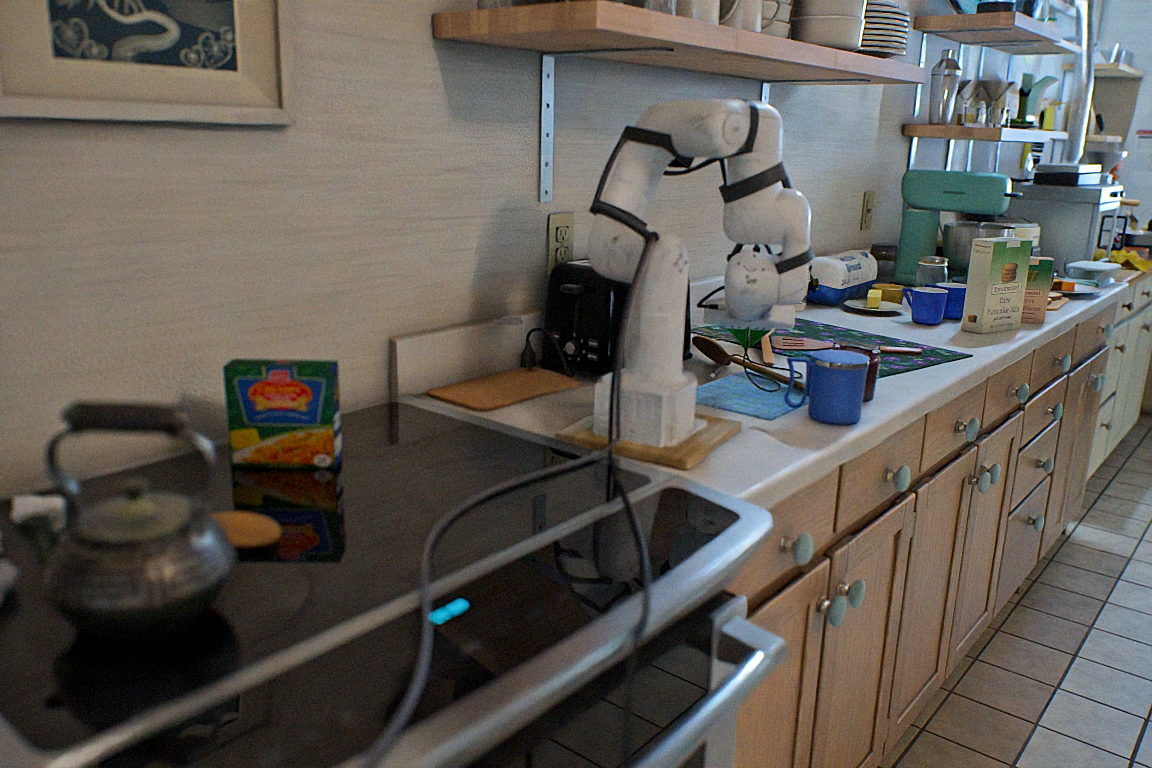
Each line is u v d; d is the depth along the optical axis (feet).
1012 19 8.874
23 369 3.498
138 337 3.817
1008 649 8.368
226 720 2.186
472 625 2.659
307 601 2.722
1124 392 12.805
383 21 4.464
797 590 4.510
